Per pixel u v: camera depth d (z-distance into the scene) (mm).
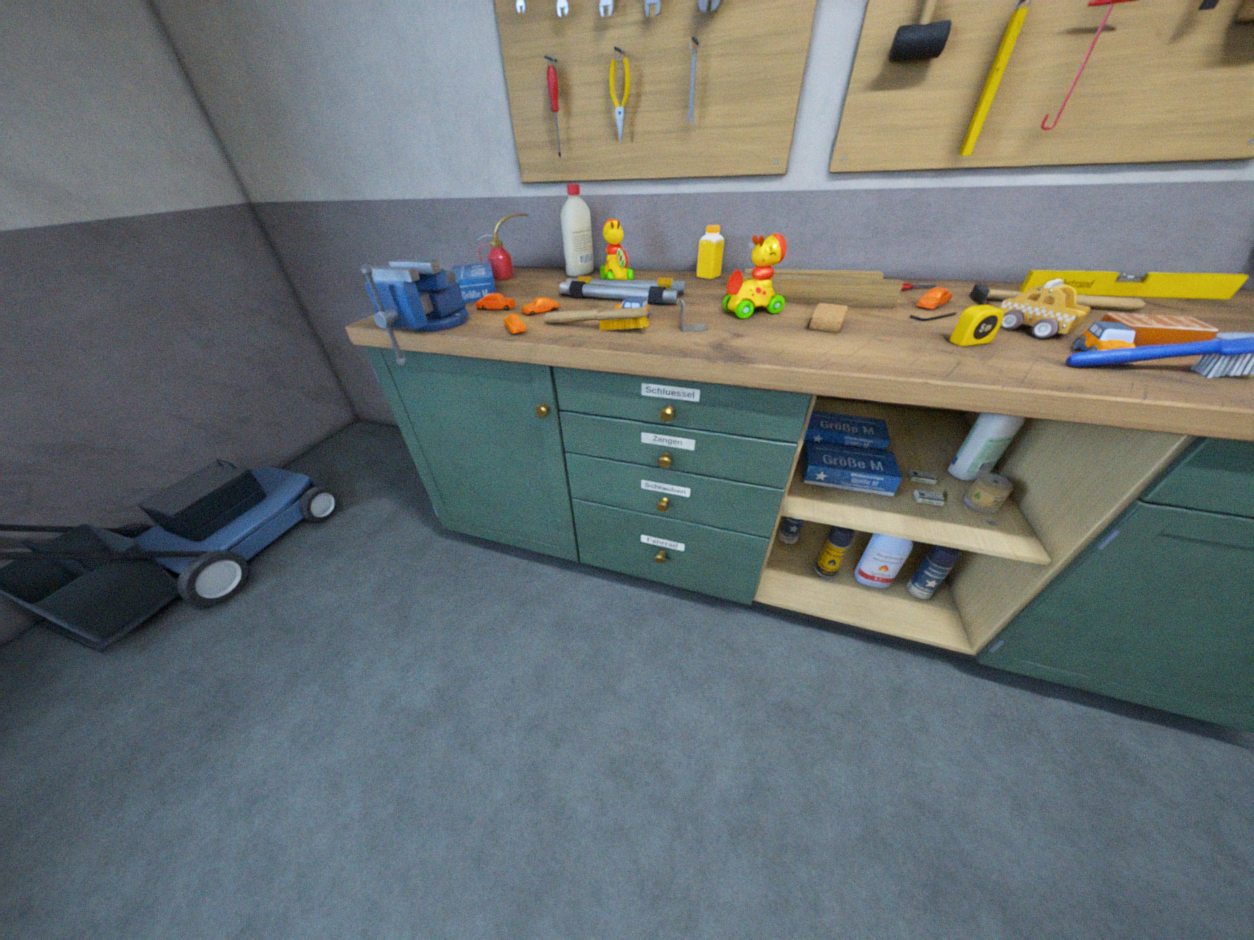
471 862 899
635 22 1057
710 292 1178
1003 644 1020
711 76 1071
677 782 996
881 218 1143
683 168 1207
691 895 845
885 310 993
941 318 934
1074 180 988
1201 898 811
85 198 1377
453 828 946
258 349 1930
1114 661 947
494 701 1162
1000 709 1091
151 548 1487
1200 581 778
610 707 1136
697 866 878
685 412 923
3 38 1188
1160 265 1024
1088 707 1085
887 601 1226
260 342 1932
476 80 1261
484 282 1181
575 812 959
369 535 1701
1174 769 974
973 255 1127
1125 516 756
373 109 1407
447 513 1498
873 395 746
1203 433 623
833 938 791
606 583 1462
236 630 1377
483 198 1464
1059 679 1029
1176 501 711
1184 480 689
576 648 1276
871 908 820
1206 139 879
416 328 939
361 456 2163
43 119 1274
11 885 901
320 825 960
